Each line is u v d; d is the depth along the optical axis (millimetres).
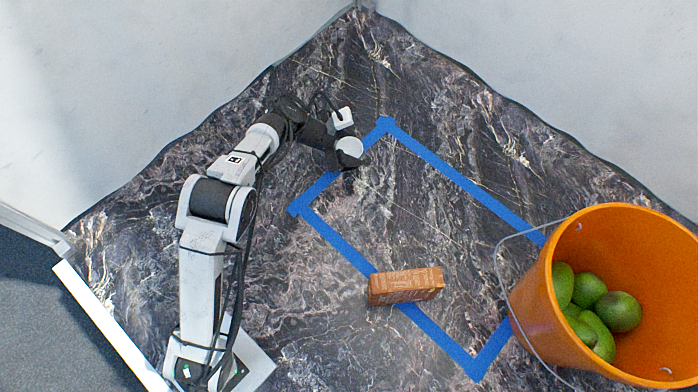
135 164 962
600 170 985
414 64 1117
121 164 927
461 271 888
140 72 821
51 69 683
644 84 806
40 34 640
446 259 899
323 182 975
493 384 798
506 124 1039
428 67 1113
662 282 700
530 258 899
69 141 792
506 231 924
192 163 997
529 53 931
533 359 816
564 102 959
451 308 856
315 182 975
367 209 947
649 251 699
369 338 833
